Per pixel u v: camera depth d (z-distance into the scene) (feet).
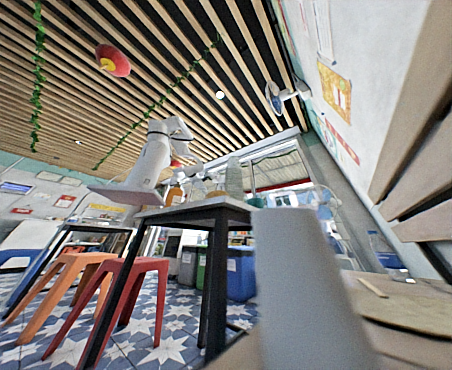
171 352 2.070
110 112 6.325
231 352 0.504
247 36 3.858
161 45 4.857
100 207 12.421
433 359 0.502
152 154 1.692
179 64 5.365
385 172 1.568
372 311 0.826
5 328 2.481
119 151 9.236
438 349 0.553
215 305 0.899
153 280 5.701
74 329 2.515
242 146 8.438
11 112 6.548
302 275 0.460
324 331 0.378
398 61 1.040
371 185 2.194
